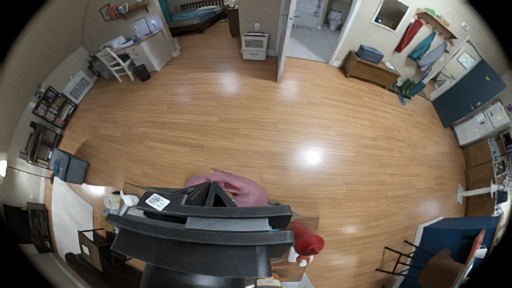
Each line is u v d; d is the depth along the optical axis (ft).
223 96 5.454
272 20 4.585
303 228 1.183
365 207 3.629
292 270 1.172
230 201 0.323
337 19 9.232
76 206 3.010
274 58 6.738
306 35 8.714
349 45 5.068
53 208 2.421
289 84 5.798
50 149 3.745
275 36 5.537
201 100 5.376
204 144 4.574
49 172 3.420
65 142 4.466
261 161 4.356
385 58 4.977
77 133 4.747
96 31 3.319
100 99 5.801
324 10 7.579
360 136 4.762
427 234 2.177
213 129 4.812
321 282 2.407
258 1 3.563
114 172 4.003
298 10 9.583
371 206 3.624
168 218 0.217
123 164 4.167
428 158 4.299
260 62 6.528
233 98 5.405
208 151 4.473
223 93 5.526
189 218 0.202
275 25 4.861
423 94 6.512
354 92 5.786
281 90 5.622
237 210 0.216
